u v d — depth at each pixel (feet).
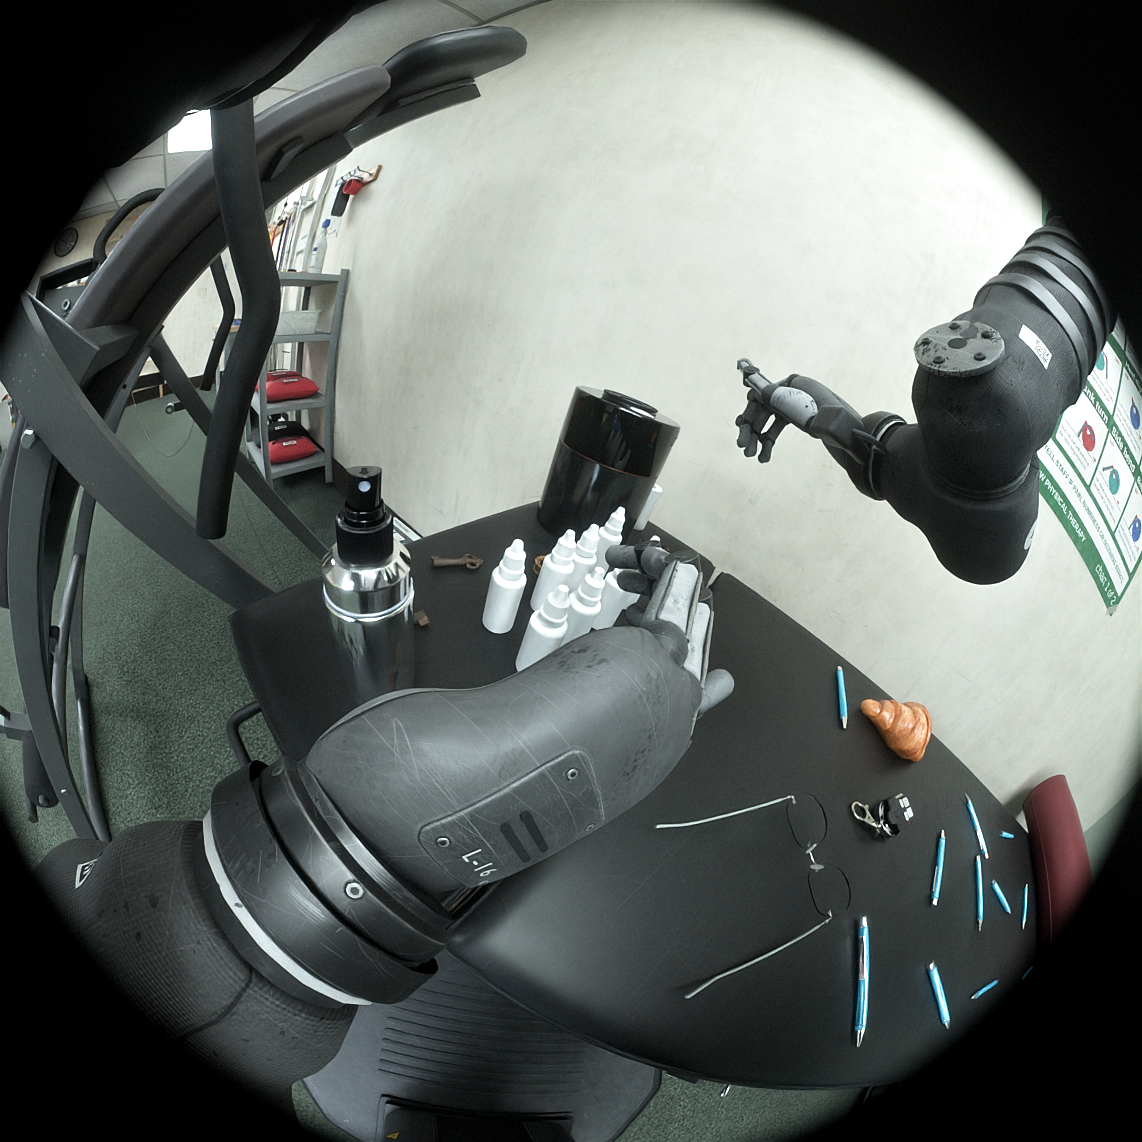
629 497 1.345
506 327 2.309
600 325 1.943
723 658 1.197
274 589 1.011
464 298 2.385
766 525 1.888
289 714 0.575
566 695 0.233
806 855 0.613
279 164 0.360
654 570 0.497
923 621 1.421
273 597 0.778
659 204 1.331
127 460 0.368
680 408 1.913
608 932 0.436
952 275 0.573
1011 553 0.248
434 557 1.113
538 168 1.497
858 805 0.752
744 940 0.426
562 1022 0.277
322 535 4.050
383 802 0.166
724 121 0.741
